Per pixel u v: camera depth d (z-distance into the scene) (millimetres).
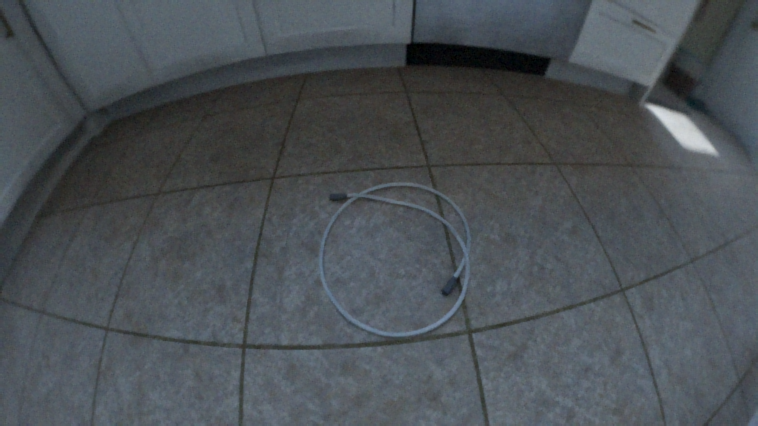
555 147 575
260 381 274
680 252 390
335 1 545
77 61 406
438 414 261
